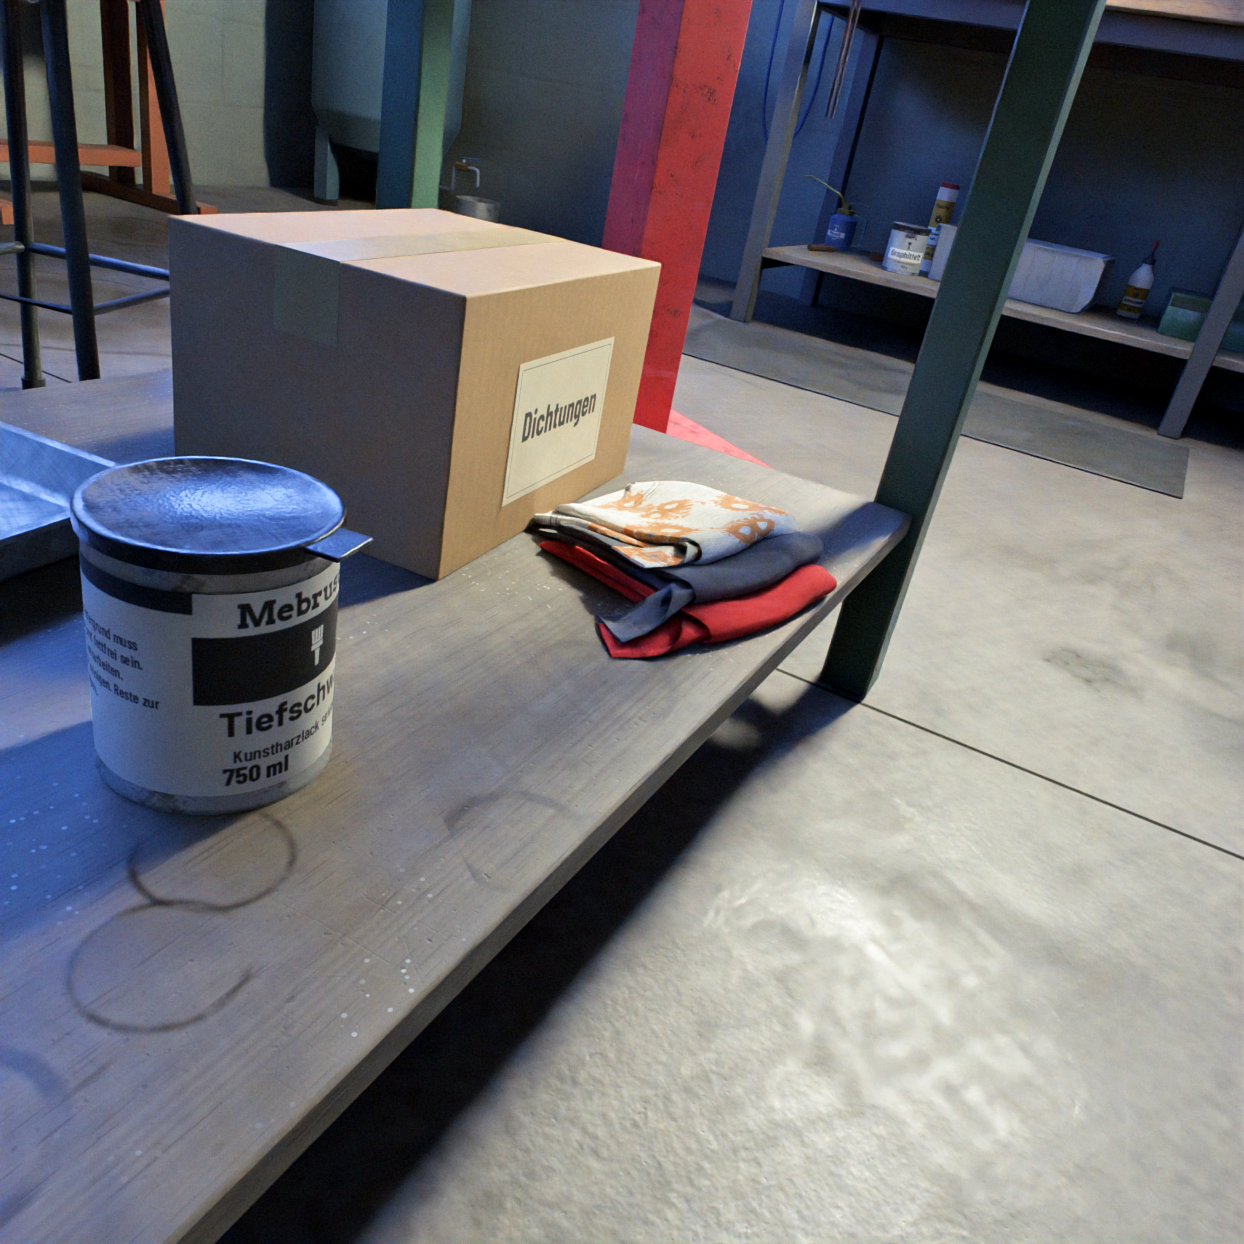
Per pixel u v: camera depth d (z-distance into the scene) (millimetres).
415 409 612
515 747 506
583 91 3528
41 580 572
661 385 1449
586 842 459
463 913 401
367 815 443
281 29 3463
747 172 3347
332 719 501
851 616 1005
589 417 789
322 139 3400
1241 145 2699
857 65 2993
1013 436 2141
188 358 671
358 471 646
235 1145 303
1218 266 2810
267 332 636
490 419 644
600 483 859
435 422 609
